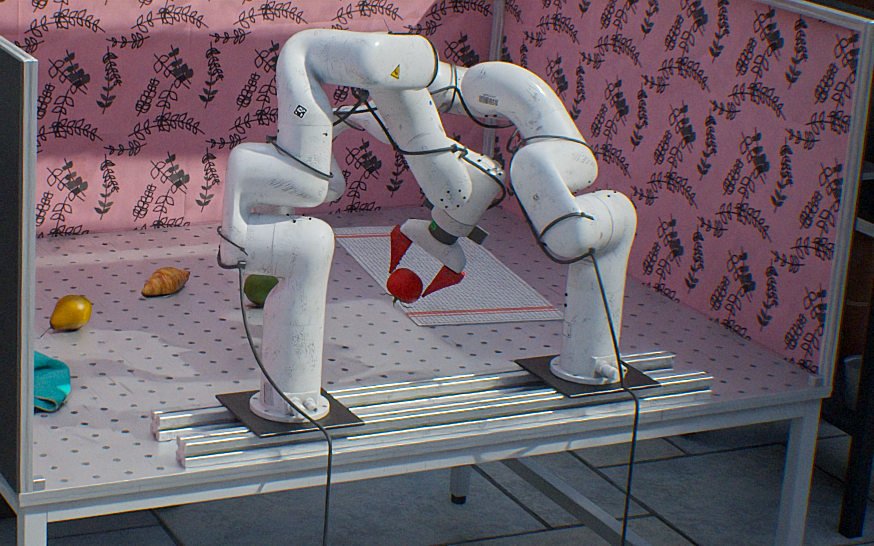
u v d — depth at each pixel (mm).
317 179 3067
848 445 5172
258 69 4273
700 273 3847
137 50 4154
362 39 3037
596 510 4201
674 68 3877
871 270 4946
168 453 3114
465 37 4448
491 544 4531
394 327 3725
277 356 3124
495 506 4731
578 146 3322
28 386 2909
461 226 3396
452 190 3279
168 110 4218
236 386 3403
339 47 3055
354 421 3146
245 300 3843
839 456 5099
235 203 3075
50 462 3063
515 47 4416
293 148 3058
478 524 4632
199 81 4227
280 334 3112
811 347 3556
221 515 4628
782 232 3608
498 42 4467
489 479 4896
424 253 4170
